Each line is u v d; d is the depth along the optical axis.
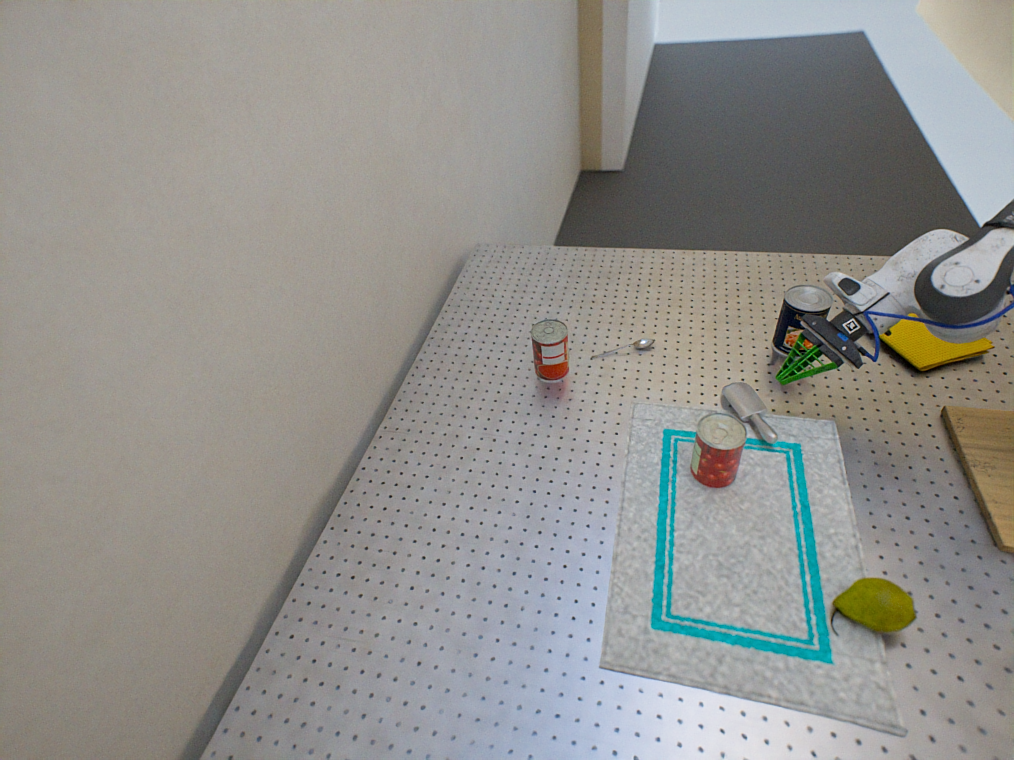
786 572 0.855
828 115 3.745
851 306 0.989
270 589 0.928
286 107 0.858
